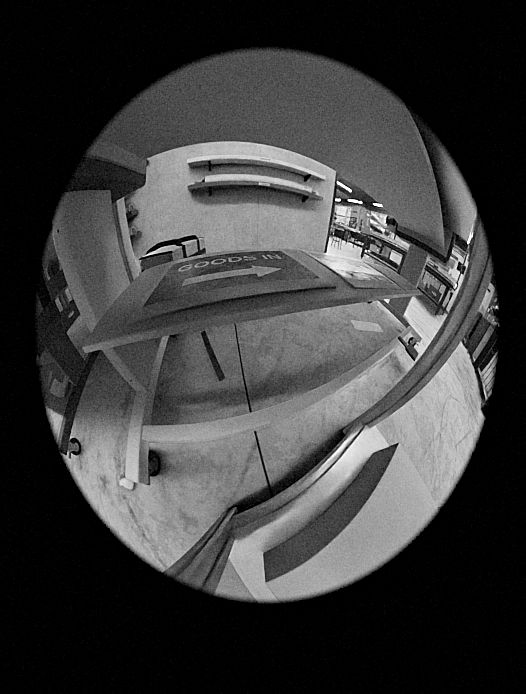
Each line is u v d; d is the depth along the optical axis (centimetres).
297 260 36.2
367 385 50.4
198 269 27.9
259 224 147.7
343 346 68.6
